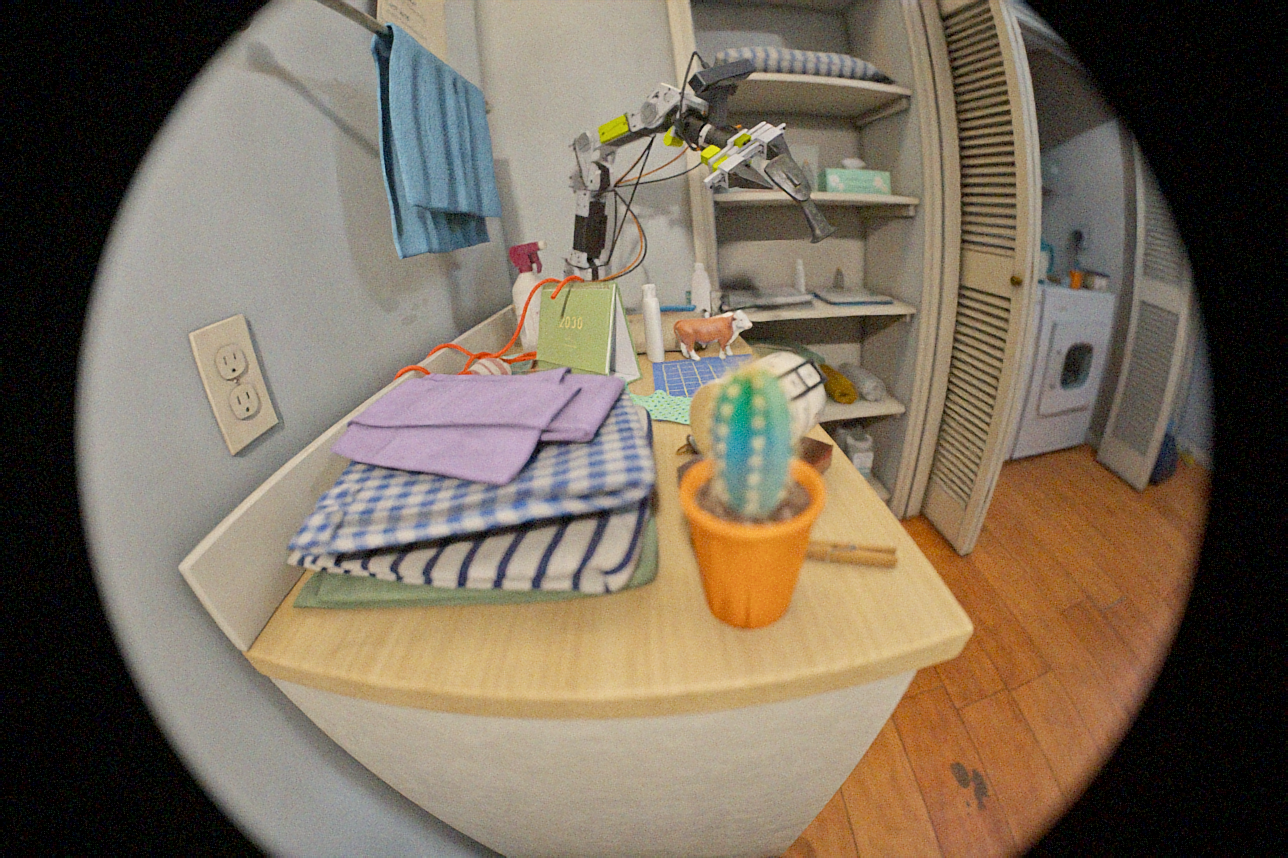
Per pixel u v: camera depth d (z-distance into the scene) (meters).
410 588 0.275
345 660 0.230
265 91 0.252
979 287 1.073
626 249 1.141
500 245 1.081
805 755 0.275
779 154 0.590
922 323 1.216
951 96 0.879
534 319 0.865
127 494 0.157
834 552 0.277
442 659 0.237
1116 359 1.457
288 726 0.260
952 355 1.299
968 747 0.708
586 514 0.302
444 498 0.267
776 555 0.205
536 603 0.281
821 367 1.577
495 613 0.273
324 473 0.364
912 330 1.270
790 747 0.264
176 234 0.195
